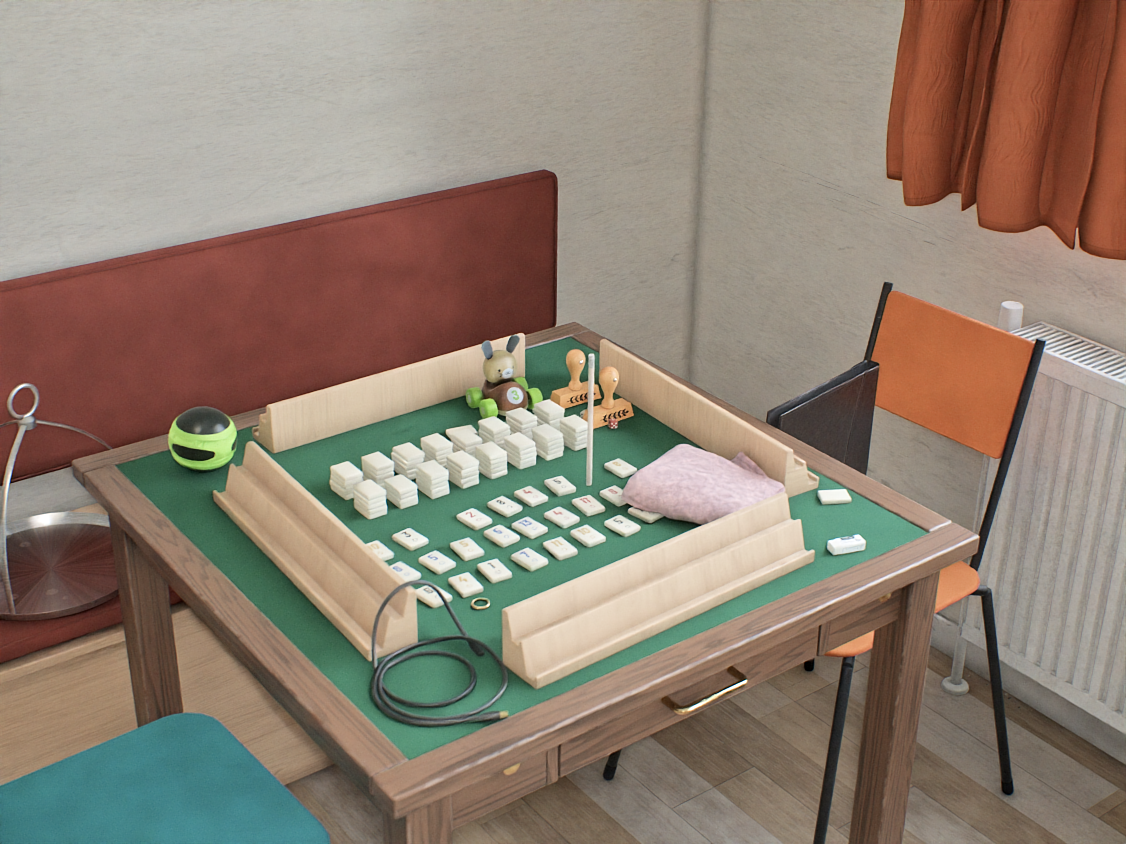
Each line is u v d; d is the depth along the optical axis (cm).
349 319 278.4
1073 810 261.1
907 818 258.7
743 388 332.7
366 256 274.9
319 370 278.3
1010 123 235.8
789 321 315.2
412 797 149.7
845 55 283.9
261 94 258.4
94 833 187.5
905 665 201.0
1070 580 256.9
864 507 201.5
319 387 279.8
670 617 175.1
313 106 265.1
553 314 308.5
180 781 196.3
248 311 264.7
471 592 181.1
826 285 303.7
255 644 171.3
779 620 177.0
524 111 292.5
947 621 299.7
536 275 301.2
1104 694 257.3
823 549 191.8
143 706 223.3
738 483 199.9
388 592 172.0
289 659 168.8
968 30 246.3
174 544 190.2
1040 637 265.3
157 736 204.4
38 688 227.6
